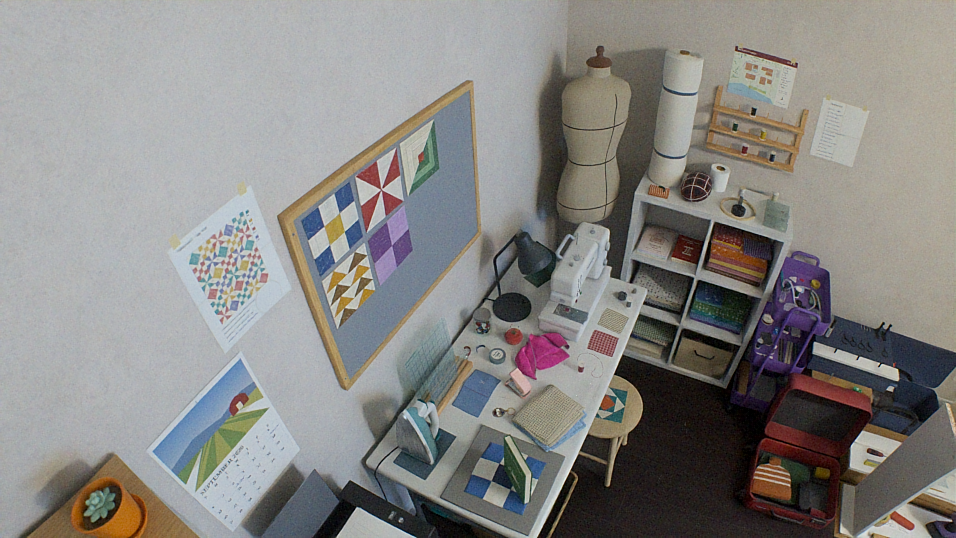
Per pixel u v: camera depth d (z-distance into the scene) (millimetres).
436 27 1298
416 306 1619
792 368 2113
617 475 2270
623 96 1969
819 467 2108
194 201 806
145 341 774
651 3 1907
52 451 630
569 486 2160
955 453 1381
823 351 2070
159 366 814
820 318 1895
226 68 776
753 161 2112
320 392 1312
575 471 2301
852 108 1719
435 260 1655
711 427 2426
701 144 2197
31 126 509
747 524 2000
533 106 2071
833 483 2024
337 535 1334
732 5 1742
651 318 2760
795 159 1986
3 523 592
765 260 2128
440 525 2116
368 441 1623
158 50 642
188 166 772
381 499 1340
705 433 2402
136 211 700
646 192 2174
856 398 1942
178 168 754
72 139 562
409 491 1803
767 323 2423
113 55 577
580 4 2058
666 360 2740
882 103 1634
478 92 1620
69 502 646
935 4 1355
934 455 1482
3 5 456
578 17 2102
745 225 1990
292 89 934
